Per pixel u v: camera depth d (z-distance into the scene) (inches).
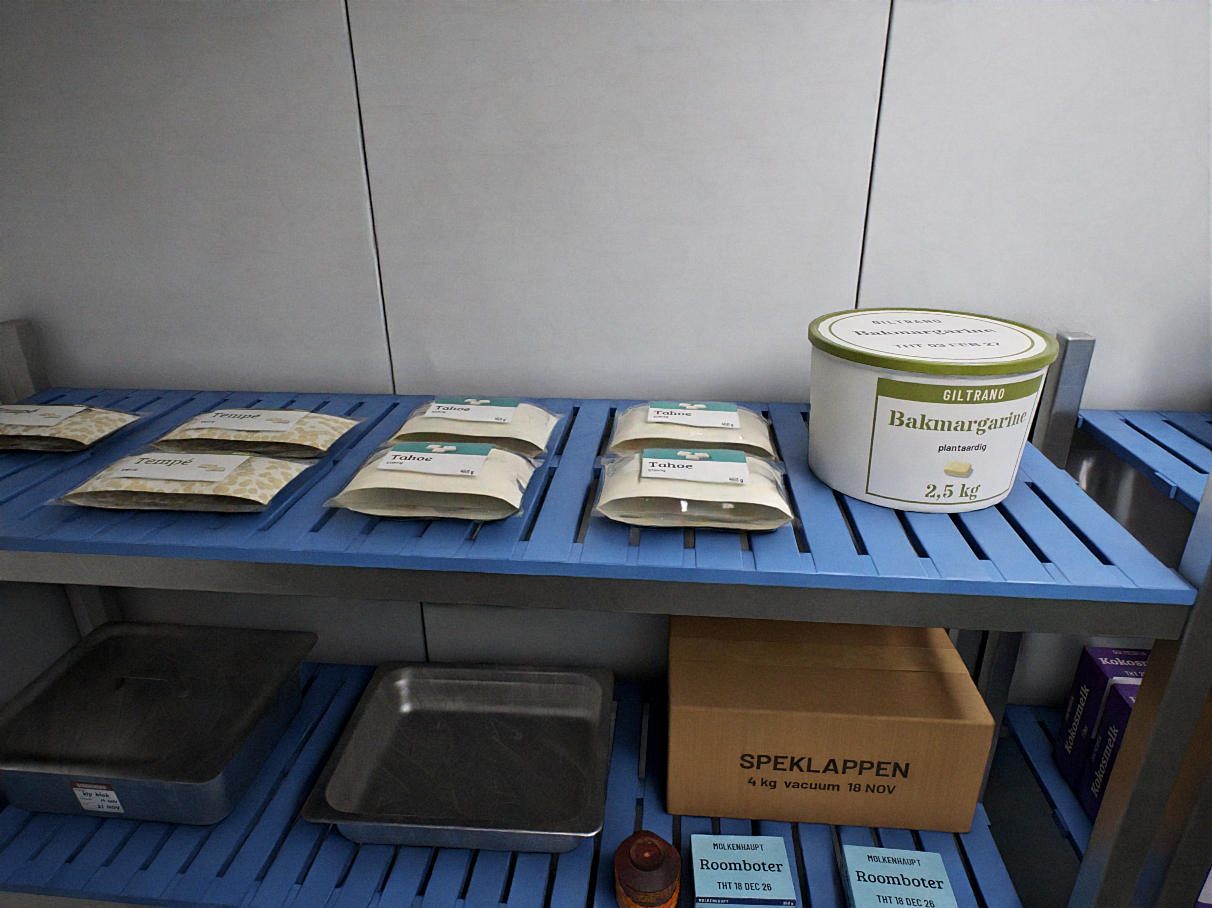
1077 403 33.28
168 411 36.13
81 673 38.37
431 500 26.47
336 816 31.71
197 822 33.91
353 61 32.84
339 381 38.56
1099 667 33.57
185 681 37.69
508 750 38.23
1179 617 21.39
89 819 34.85
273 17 32.30
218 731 34.49
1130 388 34.48
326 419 31.47
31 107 34.87
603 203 33.81
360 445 31.56
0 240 37.56
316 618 44.64
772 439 35.78
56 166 35.81
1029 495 26.41
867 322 28.04
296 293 36.98
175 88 33.86
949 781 32.36
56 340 39.37
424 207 34.72
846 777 32.78
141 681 37.73
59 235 37.13
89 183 35.96
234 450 29.64
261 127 34.12
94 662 39.16
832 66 30.79
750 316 35.06
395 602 43.57
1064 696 41.22
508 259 35.23
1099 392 34.70
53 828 34.44
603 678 39.47
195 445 31.60
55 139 35.32
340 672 44.13
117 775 32.08
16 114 35.06
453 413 29.30
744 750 32.70
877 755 32.16
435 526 24.95
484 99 32.67
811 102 31.37
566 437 38.42
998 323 27.61
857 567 22.25
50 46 33.73
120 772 32.23
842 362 25.04
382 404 36.31
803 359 35.57
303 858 32.81
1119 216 31.79
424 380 38.04
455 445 26.29
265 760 37.66
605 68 31.70
